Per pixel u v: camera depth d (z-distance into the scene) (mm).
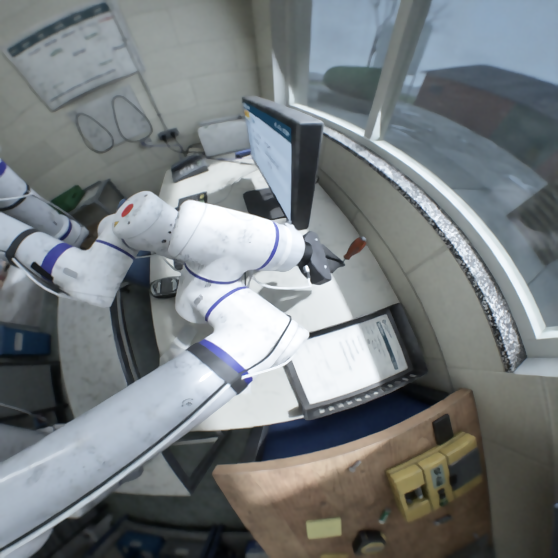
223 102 805
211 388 166
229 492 163
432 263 346
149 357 1081
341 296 520
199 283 265
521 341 179
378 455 201
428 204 321
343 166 517
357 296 518
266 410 384
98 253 247
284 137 248
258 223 254
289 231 289
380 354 437
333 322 489
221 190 735
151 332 1166
